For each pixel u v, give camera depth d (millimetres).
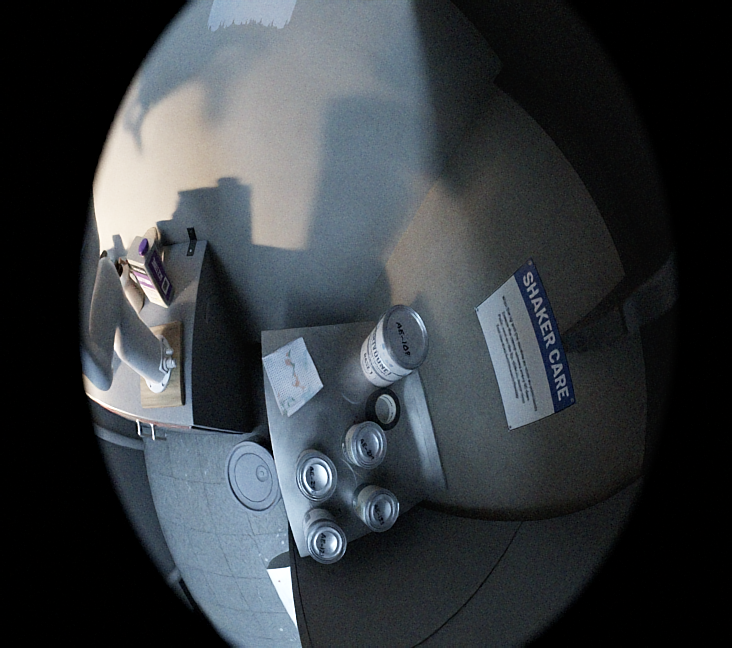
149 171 166
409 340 580
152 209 240
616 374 150
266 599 414
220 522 569
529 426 348
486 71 311
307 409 545
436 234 639
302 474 371
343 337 699
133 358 126
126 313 106
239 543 571
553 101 192
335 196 562
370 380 669
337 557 302
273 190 462
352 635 112
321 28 199
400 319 596
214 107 213
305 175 471
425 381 709
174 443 591
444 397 623
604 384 178
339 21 197
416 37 251
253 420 1001
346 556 406
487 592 134
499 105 355
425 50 278
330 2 156
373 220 693
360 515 408
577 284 255
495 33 172
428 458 649
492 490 416
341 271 868
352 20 202
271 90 264
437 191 618
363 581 286
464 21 203
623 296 89
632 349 112
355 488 501
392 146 484
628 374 116
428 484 603
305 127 369
